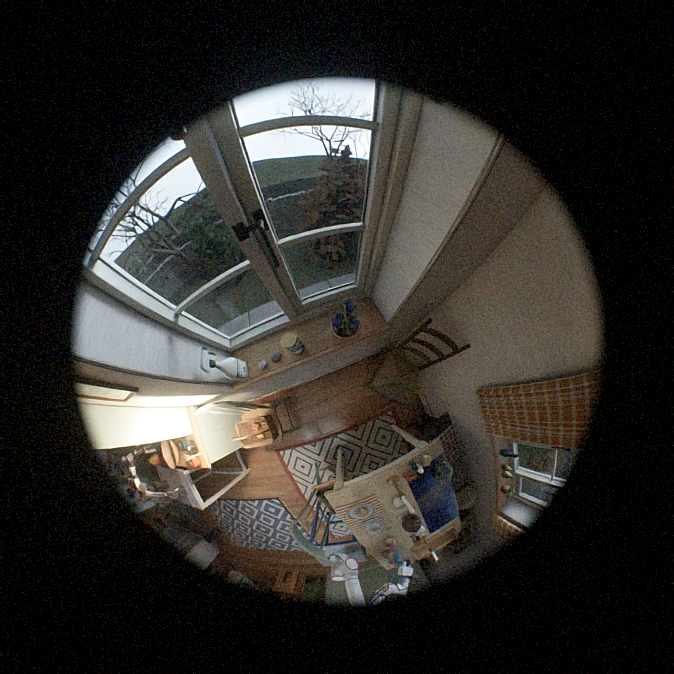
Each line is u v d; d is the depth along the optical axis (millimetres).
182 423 445
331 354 775
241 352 618
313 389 1450
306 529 725
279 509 848
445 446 782
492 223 145
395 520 389
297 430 1287
